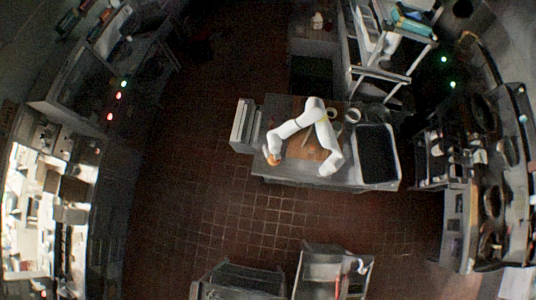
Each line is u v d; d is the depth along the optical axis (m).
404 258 1.890
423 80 2.404
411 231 1.988
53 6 1.009
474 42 1.666
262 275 1.884
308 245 1.764
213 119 2.740
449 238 1.496
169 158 2.625
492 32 1.257
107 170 1.841
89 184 1.656
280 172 1.501
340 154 1.129
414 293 1.687
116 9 1.813
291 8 3.398
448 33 1.883
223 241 2.224
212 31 3.364
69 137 1.704
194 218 2.341
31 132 1.190
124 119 1.994
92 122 1.484
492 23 1.193
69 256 1.405
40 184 1.541
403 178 2.220
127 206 2.202
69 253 1.417
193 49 2.724
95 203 1.655
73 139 1.677
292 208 2.276
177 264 2.163
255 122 1.534
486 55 1.407
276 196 2.339
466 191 1.407
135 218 2.397
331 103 1.593
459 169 1.357
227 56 3.093
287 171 1.498
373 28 1.236
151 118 2.515
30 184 1.970
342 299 1.194
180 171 2.551
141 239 2.296
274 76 2.869
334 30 1.975
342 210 2.203
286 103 1.677
